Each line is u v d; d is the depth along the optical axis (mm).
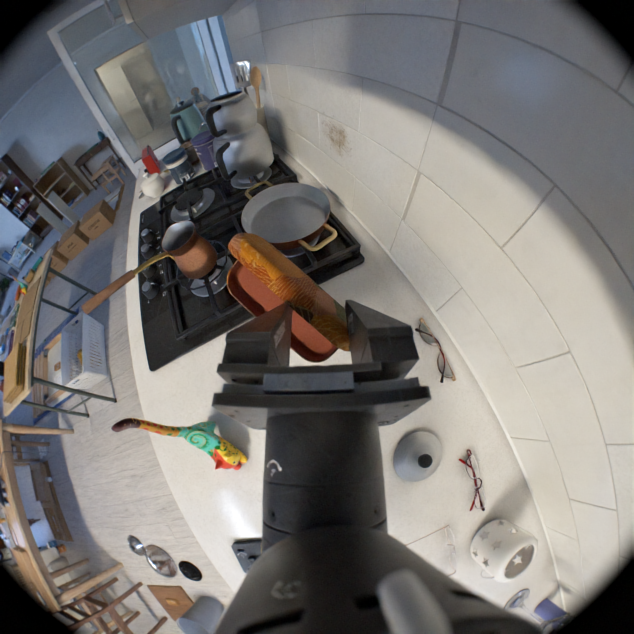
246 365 97
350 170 400
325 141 413
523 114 90
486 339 276
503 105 100
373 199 389
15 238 1947
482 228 209
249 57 421
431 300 378
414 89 167
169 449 307
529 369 206
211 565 709
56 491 750
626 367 70
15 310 675
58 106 1115
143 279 454
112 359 1310
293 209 440
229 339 109
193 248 335
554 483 159
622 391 72
